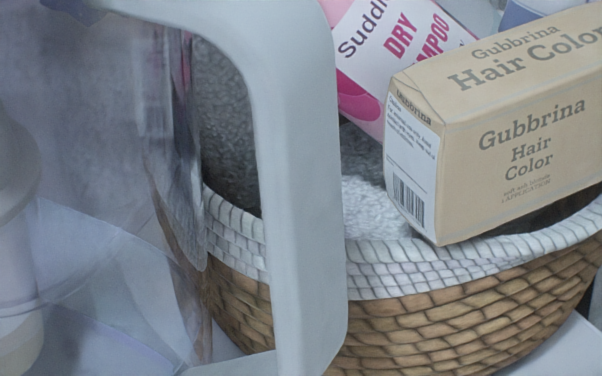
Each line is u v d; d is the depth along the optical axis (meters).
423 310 0.459
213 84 0.485
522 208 0.432
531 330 0.502
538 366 0.543
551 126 0.415
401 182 0.426
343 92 0.447
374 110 0.452
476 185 0.412
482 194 0.416
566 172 0.433
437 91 0.404
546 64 0.414
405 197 0.428
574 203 0.563
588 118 0.423
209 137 0.504
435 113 0.396
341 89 0.446
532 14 0.501
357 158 0.557
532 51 0.420
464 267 0.446
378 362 0.481
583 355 0.547
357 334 0.466
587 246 0.479
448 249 0.437
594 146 0.433
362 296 0.449
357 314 0.453
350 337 0.466
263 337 0.491
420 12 0.445
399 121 0.412
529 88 0.404
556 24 0.433
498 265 0.449
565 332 0.558
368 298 0.450
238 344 0.517
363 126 0.465
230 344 0.558
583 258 0.487
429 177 0.407
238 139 0.500
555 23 0.433
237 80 0.484
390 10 0.436
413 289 0.449
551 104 0.409
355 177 0.547
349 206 0.533
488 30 0.527
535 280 0.470
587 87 0.414
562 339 0.555
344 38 0.431
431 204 0.412
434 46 0.446
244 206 0.522
